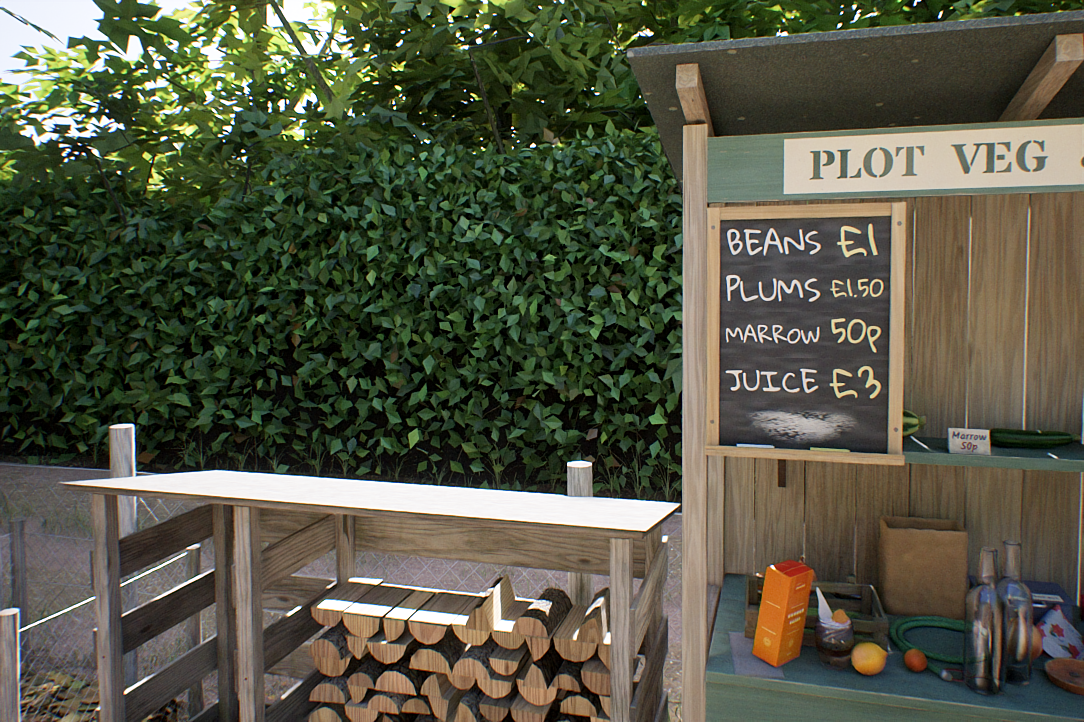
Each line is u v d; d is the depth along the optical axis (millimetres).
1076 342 1946
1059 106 1598
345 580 2477
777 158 1566
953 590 1891
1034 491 1989
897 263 1512
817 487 2130
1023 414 1997
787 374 1587
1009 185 1458
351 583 2432
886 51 1402
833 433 1569
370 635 2194
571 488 2395
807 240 1563
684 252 1647
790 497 2151
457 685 2146
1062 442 1875
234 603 2035
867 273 1536
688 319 1652
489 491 2367
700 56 1453
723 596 2041
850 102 1624
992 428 1942
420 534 2448
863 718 1586
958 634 1818
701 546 1670
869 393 1547
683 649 1693
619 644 1762
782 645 1661
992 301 1992
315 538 2374
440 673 2170
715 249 1602
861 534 2106
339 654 2221
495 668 2088
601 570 2296
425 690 2160
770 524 2169
